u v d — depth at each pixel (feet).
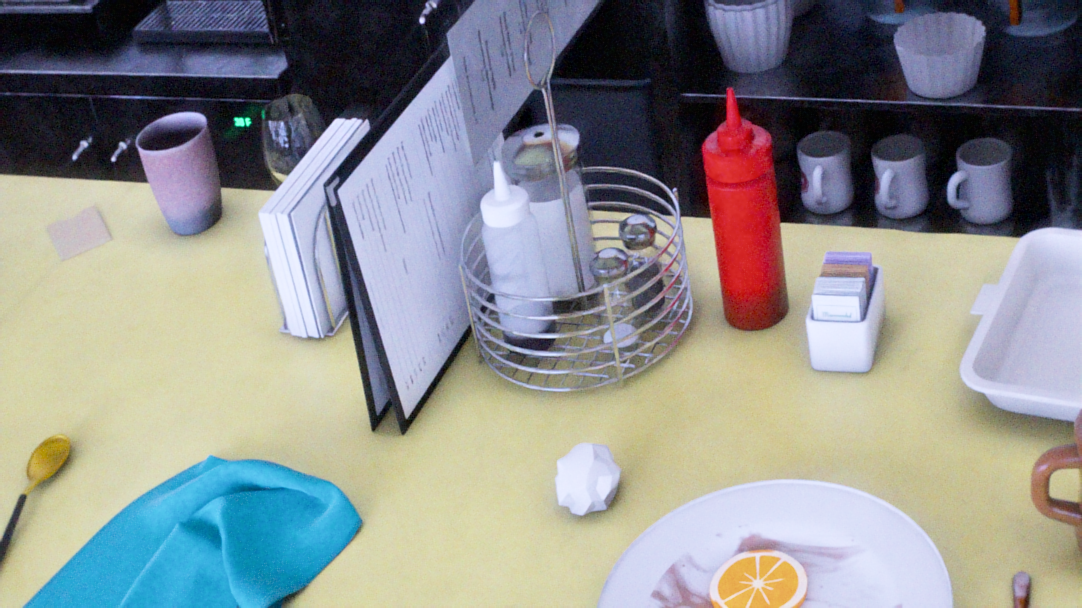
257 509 4.744
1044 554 4.117
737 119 4.811
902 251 5.247
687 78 9.036
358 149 4.725
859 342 4.754
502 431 4.903
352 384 5.224
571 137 5.118
